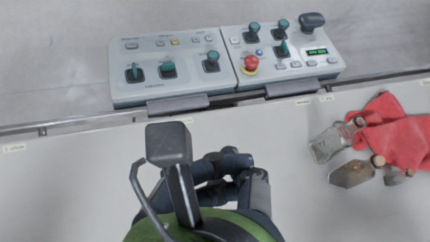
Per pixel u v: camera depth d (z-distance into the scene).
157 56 0.723
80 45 1.608
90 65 1.578
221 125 0.688
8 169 0.591
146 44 0.734
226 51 0.758
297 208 0.650
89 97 1.518
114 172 0.618
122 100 0.671
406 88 0.803
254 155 0.675
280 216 0.638
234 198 0.276
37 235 0.560
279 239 0.187
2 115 1.426
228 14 1.826
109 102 1.525
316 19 0.792
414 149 0.711
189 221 0.176
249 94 0.750
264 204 0.227
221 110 0.703
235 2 1.865
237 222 0.185
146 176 0.624
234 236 0.166
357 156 0.713
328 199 0.667
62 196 0.589
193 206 0.175
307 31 0.812
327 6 1.966
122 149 0.636
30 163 0.600
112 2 1.729
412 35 1.990
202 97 0.719
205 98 0.719
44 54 1.560
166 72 0.699
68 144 0.623
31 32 1.591
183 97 0.712
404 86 0.804
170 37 0.753
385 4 2.049
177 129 0.157
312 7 1.944
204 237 0.172
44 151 0.612
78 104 1.498
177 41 0.745
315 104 0.745
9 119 1.425
